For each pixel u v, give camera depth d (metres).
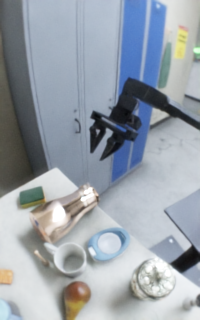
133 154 1.831
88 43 0.780
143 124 1.661
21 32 0.554
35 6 0.492
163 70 2.074
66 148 1.074
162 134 2.777
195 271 1.108
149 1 0.857
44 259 0.410
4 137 1.143
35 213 0.423
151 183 1.900
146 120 1.666
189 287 0.370
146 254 0.459
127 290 0.376
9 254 0.428
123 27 0.865
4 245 0.448
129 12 0.821
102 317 0.318
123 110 0.413
